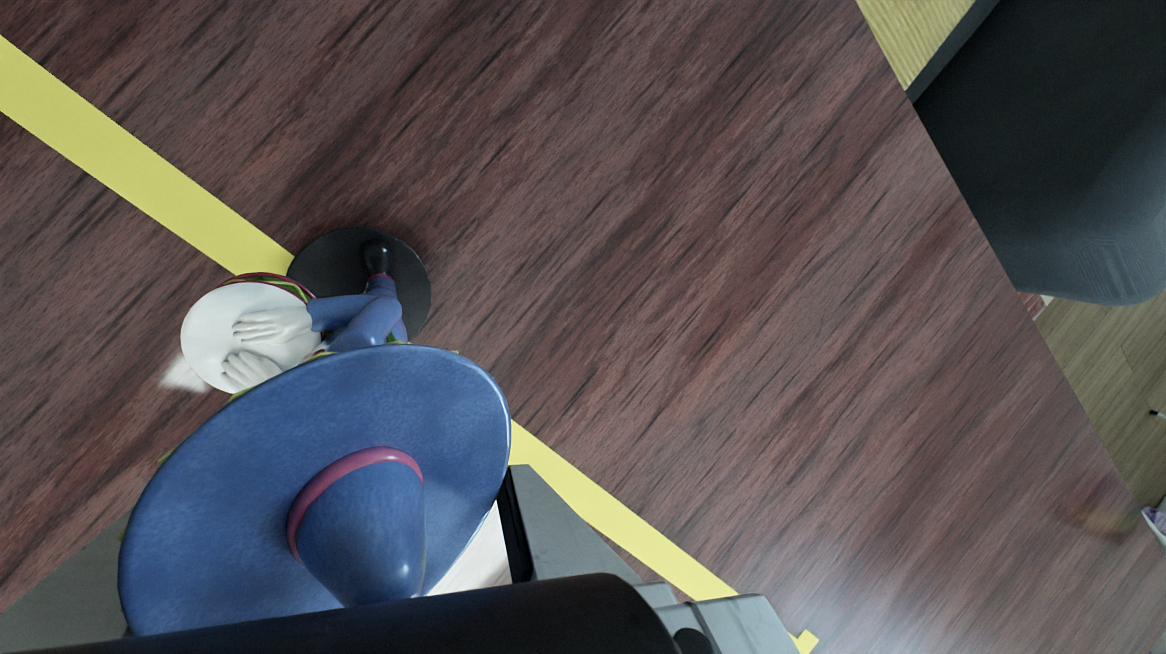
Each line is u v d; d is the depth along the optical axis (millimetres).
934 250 439
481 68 288
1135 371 2175
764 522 439
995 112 816
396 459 98
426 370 97
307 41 259
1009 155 746
